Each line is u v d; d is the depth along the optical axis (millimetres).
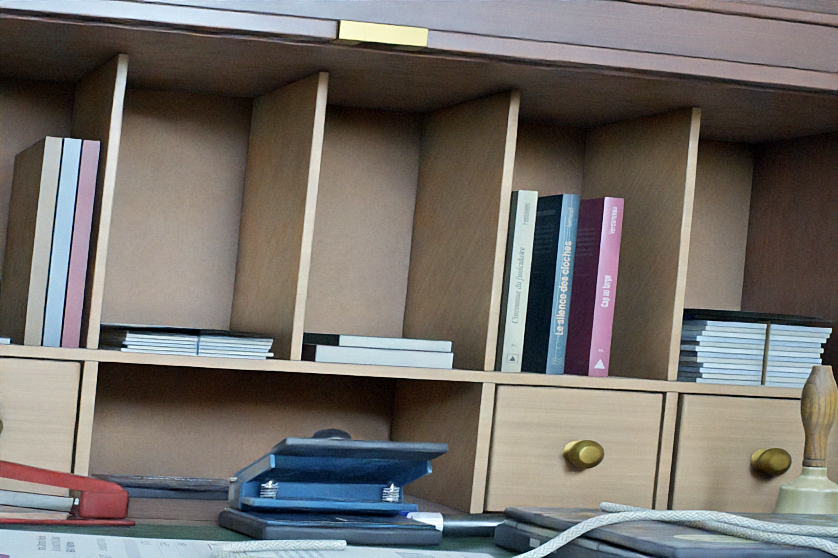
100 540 1177
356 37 1392
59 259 1502
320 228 1770
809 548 1109
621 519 1175
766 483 1634
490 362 1576
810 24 1512
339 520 1295
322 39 1397
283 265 1584
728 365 1630
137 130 1727
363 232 1780
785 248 1805
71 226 1505
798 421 1642
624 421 1601
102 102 1551
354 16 1416
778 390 1639
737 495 1627
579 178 1835
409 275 1785
